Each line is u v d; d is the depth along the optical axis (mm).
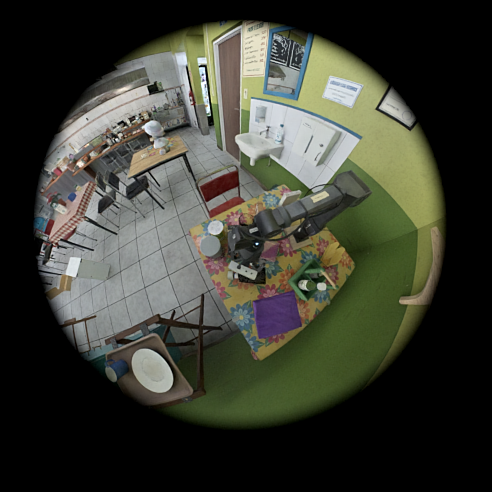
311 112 574
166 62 1521
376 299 289
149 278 1110
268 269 521
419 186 240
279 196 743
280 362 333
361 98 282
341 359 192
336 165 660
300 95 550
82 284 916
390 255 397
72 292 809
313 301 439
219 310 1000
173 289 1076
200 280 1141
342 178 205
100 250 1218
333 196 202
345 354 199
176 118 3311
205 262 534
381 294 285
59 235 616
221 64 874
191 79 1569
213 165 2115
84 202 846
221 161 2185
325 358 235
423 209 249
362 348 174
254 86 777
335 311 430
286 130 857
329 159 684
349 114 394
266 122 981
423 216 255
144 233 1392
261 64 546
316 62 302
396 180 349
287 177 1204
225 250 565
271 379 262
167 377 225
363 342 189
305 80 442
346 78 264
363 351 163
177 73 1903
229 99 1276
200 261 1242
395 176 346
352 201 198
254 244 302
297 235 556
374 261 489
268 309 427
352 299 409
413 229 324
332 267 513
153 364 249
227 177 819
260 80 682
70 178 1334
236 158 2185
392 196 402
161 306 974
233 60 725
